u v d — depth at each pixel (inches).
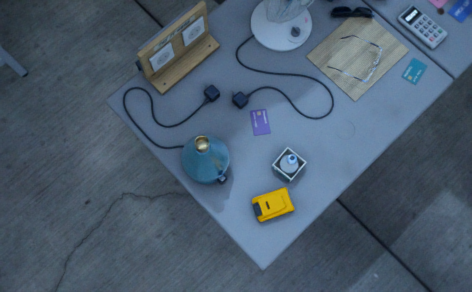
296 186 54.51
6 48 91.80
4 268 80.03
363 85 57.94
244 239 52.80
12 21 93.49
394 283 79.31
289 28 58.88
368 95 57.72
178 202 83.22
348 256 80.57
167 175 84.60
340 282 79.36
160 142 56.03
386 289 79.03
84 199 83.38
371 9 61.20
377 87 58.02
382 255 80.61
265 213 51.77
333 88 57.99
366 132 56.37
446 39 59.89
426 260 80.37
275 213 52.37
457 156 85.58
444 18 60.75
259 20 59.66
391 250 80.90
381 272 79.81
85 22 93.42
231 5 61.31
